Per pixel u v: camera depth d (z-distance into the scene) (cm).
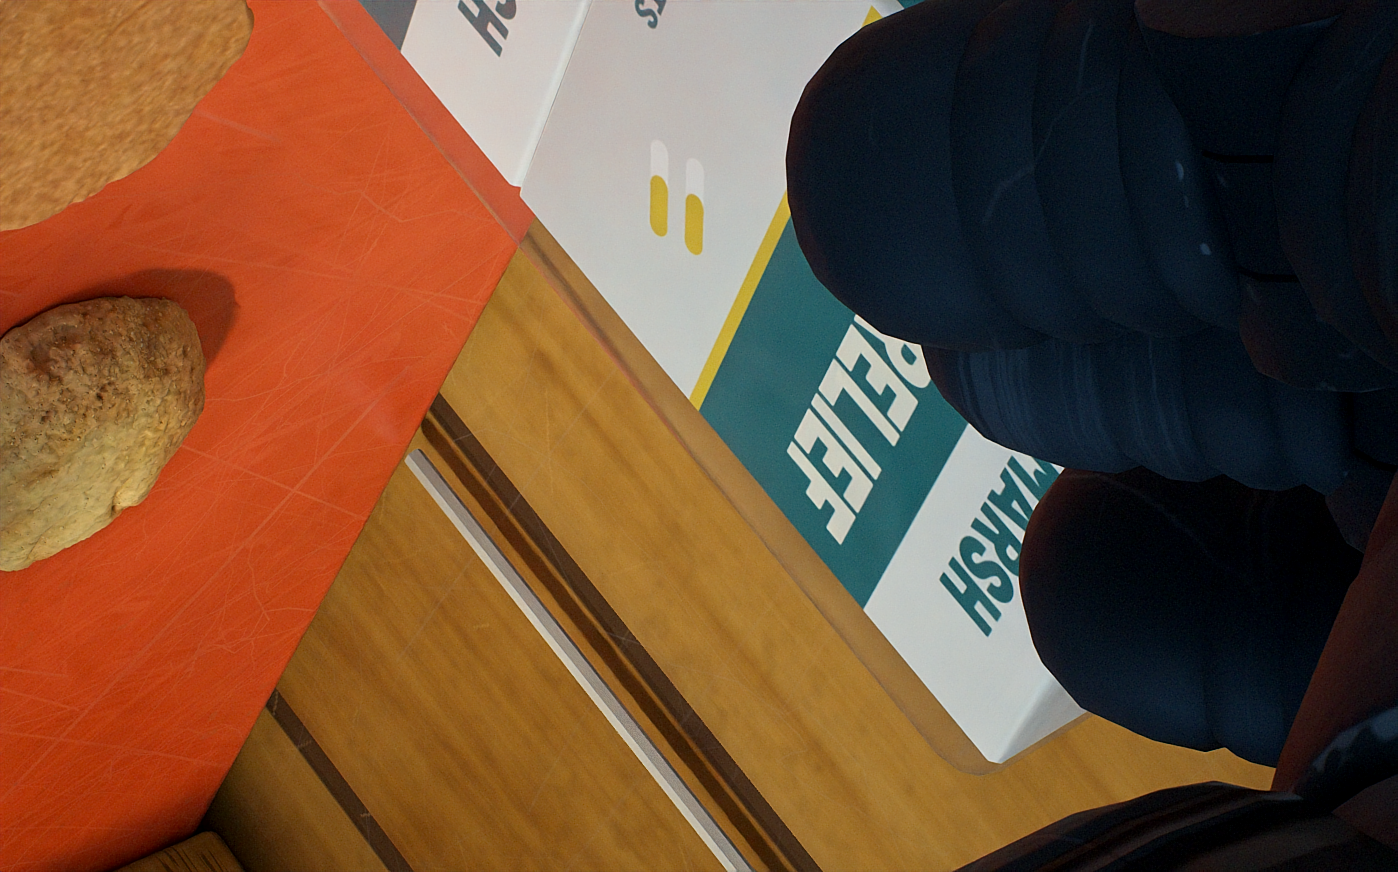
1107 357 11.9
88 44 48.2
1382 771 6.3
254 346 61.8
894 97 10.4
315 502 68.3
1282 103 9.5
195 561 66.9
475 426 68.5
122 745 71.2
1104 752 59.9
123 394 57.0
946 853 62.9
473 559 69.6
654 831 68.0
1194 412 11.8
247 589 69.3
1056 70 10.1
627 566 66.6
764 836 66.0
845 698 63.7
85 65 48.6
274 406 64.1
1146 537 13.1
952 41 10.4
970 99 10.2
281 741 75.2
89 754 70.5
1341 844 5.6
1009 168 10.1
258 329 61.5
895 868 63.9
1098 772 60.1
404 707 72.2
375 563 71.6
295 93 56.2
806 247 10.7
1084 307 10.3
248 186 57.5
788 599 64.0
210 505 65.5
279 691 74.8
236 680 72.4
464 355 68.2
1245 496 13.1
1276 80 9.5
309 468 67.0
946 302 10.5
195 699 71.8
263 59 54.8
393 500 70.7
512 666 69.6
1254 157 9.7
